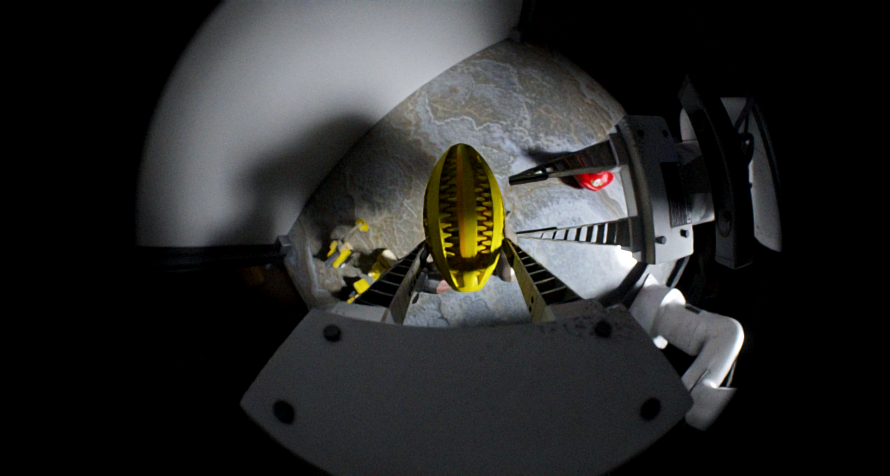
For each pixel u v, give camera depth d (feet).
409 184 1.145
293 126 0.688
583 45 3.691
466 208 0.422
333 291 1.179
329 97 0.737
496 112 1.108
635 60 2.581
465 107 1.131
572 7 1.268
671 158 0.256
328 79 0.638
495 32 1.001
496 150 1.099
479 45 1.077
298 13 0.212
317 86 0.622
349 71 0.689
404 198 1.144
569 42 3.750
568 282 1.020
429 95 1.162
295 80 0.493
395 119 1.179
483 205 0.472
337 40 0.477
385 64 0.807
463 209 0.422
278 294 4.443
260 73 0.307
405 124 1.169
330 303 1.180
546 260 1.042
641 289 0.855
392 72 0.895
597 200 1.018
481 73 1.132
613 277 0.981
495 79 1.119
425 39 0.795
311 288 1.206
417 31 0.707
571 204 1.038
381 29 0.572
